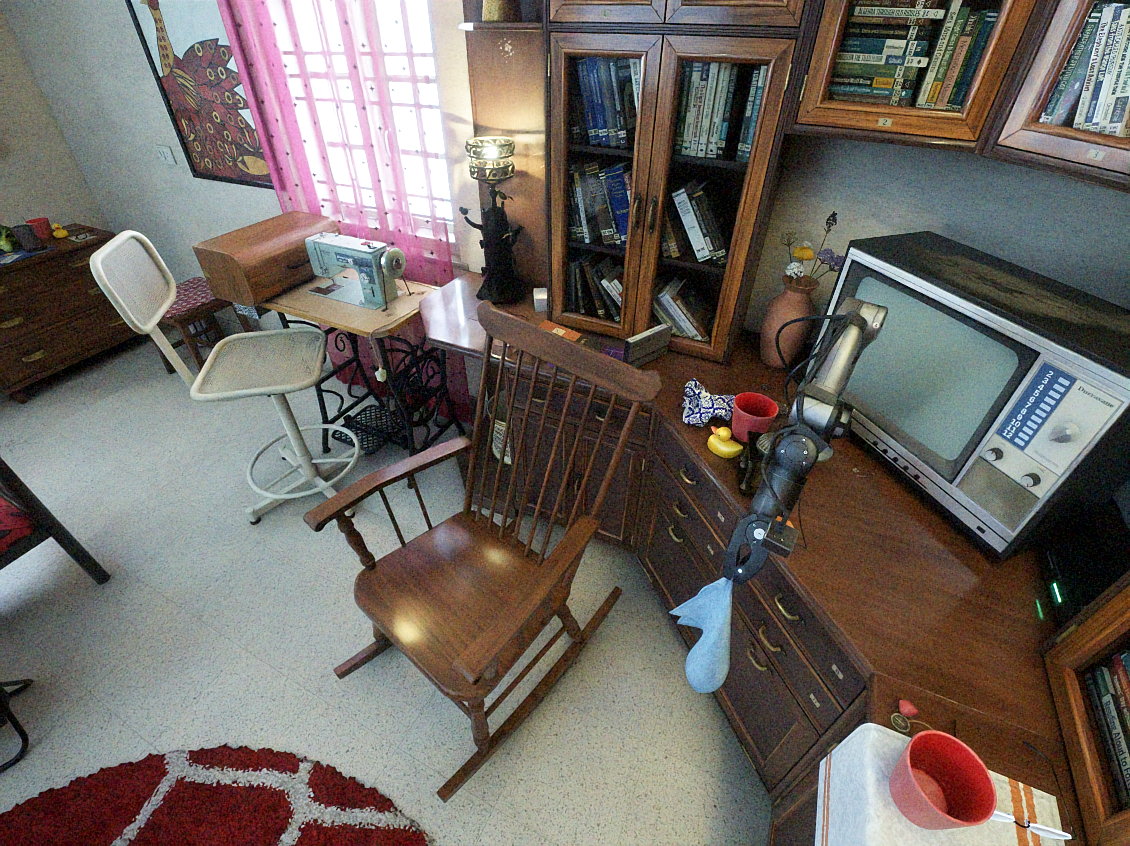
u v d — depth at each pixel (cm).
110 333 303.0
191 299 273.9
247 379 177.5
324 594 185.5
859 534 105.1
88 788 134.7
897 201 134.9
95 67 242.8
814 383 82.8
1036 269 129.4
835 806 77.6
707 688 104.7
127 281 155.7
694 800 136.6
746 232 131.9
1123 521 107.7
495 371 239.2
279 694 157.3
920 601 92.7
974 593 93.9
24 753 140.2
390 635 129.6
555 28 123.9
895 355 110.5
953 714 77.0
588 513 190.9
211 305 273.9
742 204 128.3
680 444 138.6
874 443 119.1
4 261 253.1
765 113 115.2
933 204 131.6
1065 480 83.7
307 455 216.0
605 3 116.2
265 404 276.3
